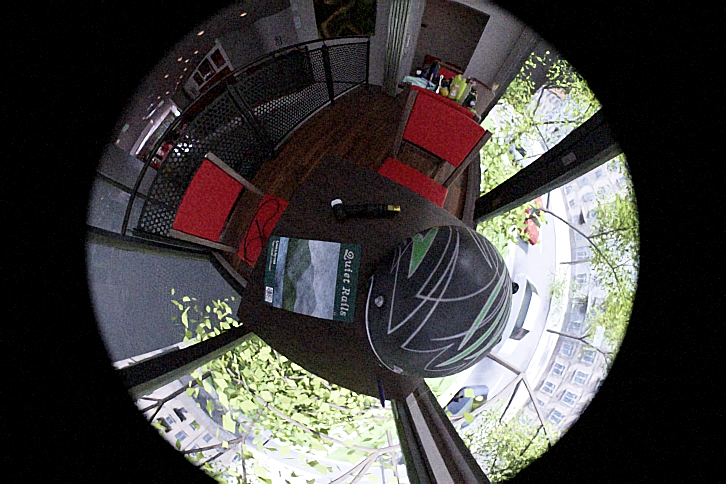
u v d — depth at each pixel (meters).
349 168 0.407
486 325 0.086
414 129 0.505
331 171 0.405
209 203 0.380
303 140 1.325
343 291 0.341
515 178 0.539
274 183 1.217
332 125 1.373
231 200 0.493
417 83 0.531
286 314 0.331
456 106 0.344
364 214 0.361
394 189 0.395
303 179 1.219
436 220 0.381
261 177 1.236
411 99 0.373
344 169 0.406
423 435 0.206
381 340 0.138
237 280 0.967
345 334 0.326
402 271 0.154
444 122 0.394
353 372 0.303
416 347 0.106
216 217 0.440
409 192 0.395
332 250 0.358
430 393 0.506
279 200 0.666
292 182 1.215
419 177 0.695
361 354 0.315
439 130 0.442
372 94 1.574
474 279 0.106
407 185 0.681
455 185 1.235
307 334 0.323
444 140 0.472
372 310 0.165
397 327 0.125
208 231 0.415
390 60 0.882
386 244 0.367
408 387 0.289
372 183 0.398
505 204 0.632
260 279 0.346
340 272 0.349
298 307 0.332
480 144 0.377
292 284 0.342
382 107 1.475
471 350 0.084
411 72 1.708
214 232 0.450
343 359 0.311
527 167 0.414
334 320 0.332
